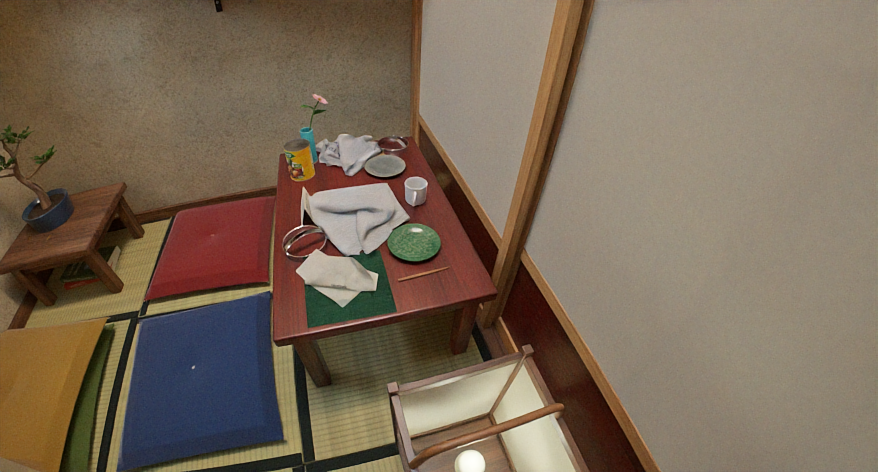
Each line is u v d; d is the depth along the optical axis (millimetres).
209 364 789
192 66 954
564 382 686
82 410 661
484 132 764
